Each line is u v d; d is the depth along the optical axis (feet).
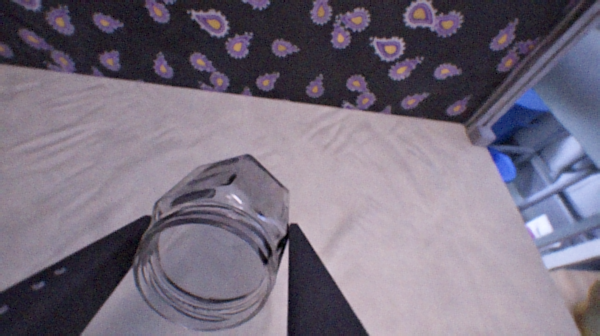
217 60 1.435
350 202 1.264
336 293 0.282
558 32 1.178
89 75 1.567
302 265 0.324
